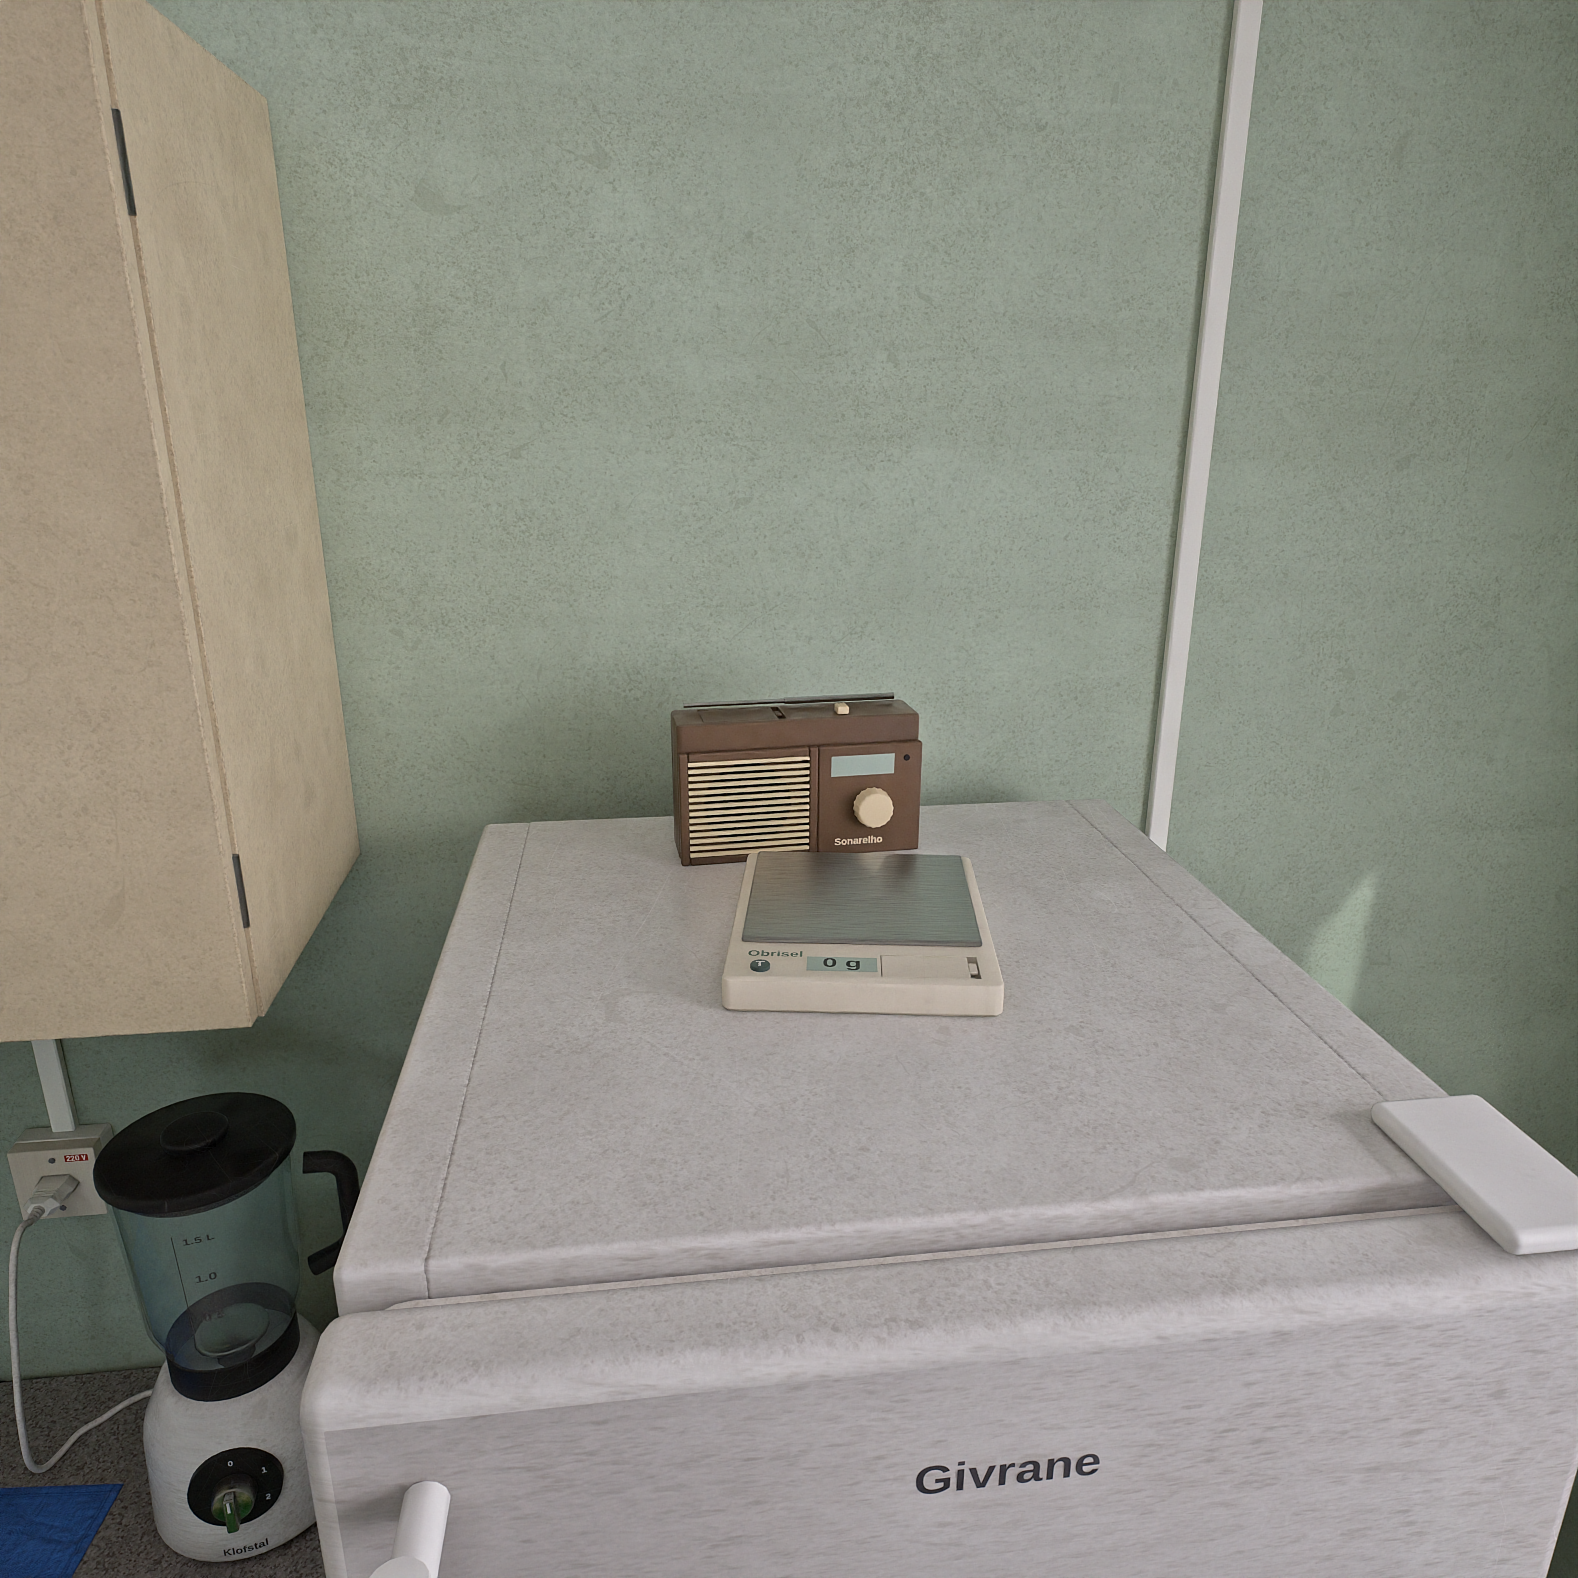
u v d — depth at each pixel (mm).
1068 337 987
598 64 878
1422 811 1182
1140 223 965
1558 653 1145
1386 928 1221
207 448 708
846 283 950
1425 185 986
